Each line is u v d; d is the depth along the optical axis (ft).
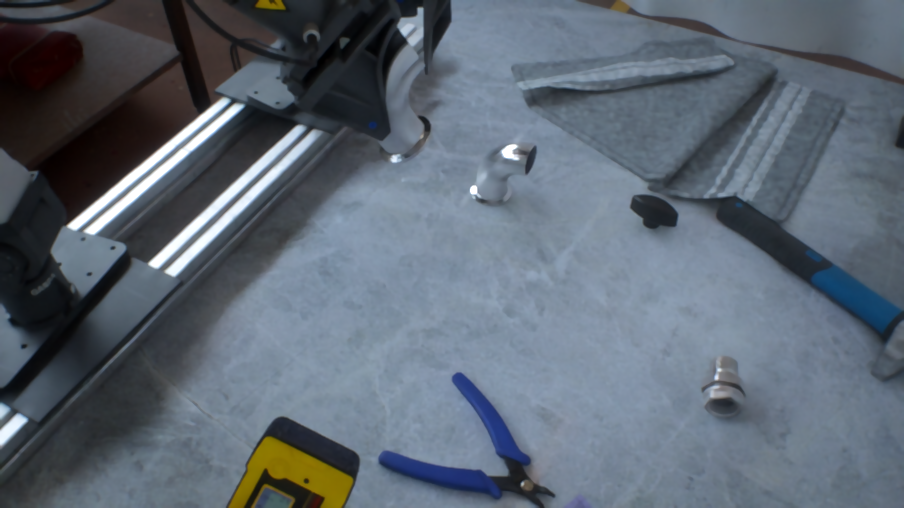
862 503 2.284
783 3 3.755
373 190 3.244
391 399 2.560
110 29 7.890
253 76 3.553
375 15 1.784
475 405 2.498
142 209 3.115
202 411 2.540
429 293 2.863
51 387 2.430
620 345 2.689
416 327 2.758
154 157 3.209
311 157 3.311
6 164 2.221
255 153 3.421
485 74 3.792
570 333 2.728
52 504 2.328
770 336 2.702
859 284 2.720
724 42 3.949
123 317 2.616
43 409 2.376
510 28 4.069
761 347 2.672
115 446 2.458
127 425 2.509
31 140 6.693
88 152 7.730
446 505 2.308
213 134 3.312
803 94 3.620
